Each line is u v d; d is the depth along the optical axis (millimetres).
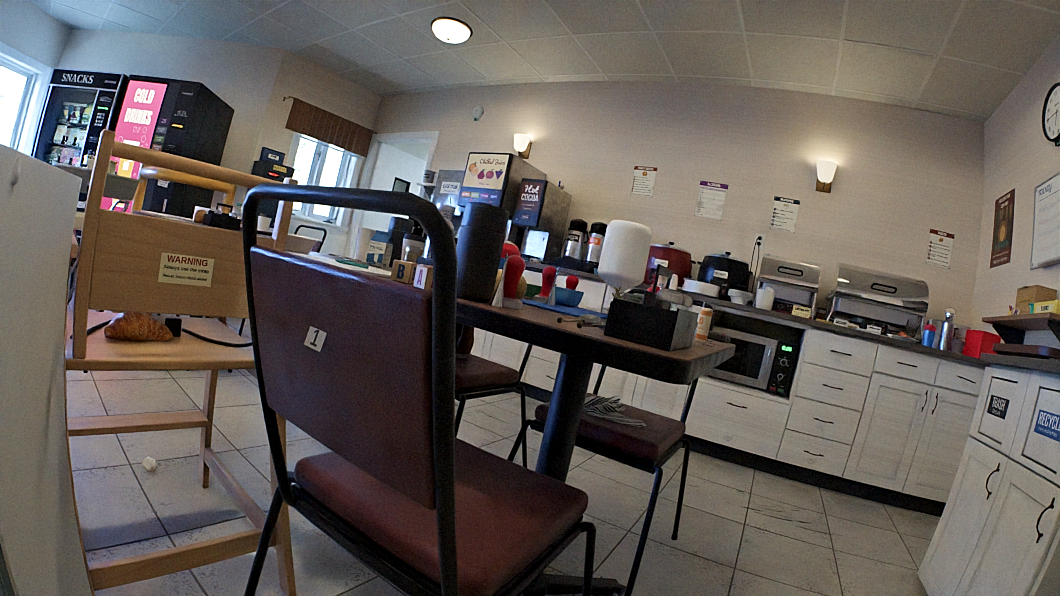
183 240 627
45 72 2768
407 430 392
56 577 218
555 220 3511
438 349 349
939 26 1620
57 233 288
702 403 2506
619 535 1463
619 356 572
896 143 2540
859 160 2674
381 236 1358
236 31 3352
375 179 5059
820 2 1877
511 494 696
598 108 3654
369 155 4986
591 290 2876
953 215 2341
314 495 597
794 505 1920
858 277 2307
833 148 2764
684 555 1378
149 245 576
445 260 330
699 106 3247
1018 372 963
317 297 420
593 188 3638
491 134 4164
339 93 4497
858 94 2610
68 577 270
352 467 650
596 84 3674
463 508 617
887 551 1463
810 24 2093
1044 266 1412
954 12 1472
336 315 409
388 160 5158
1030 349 908
